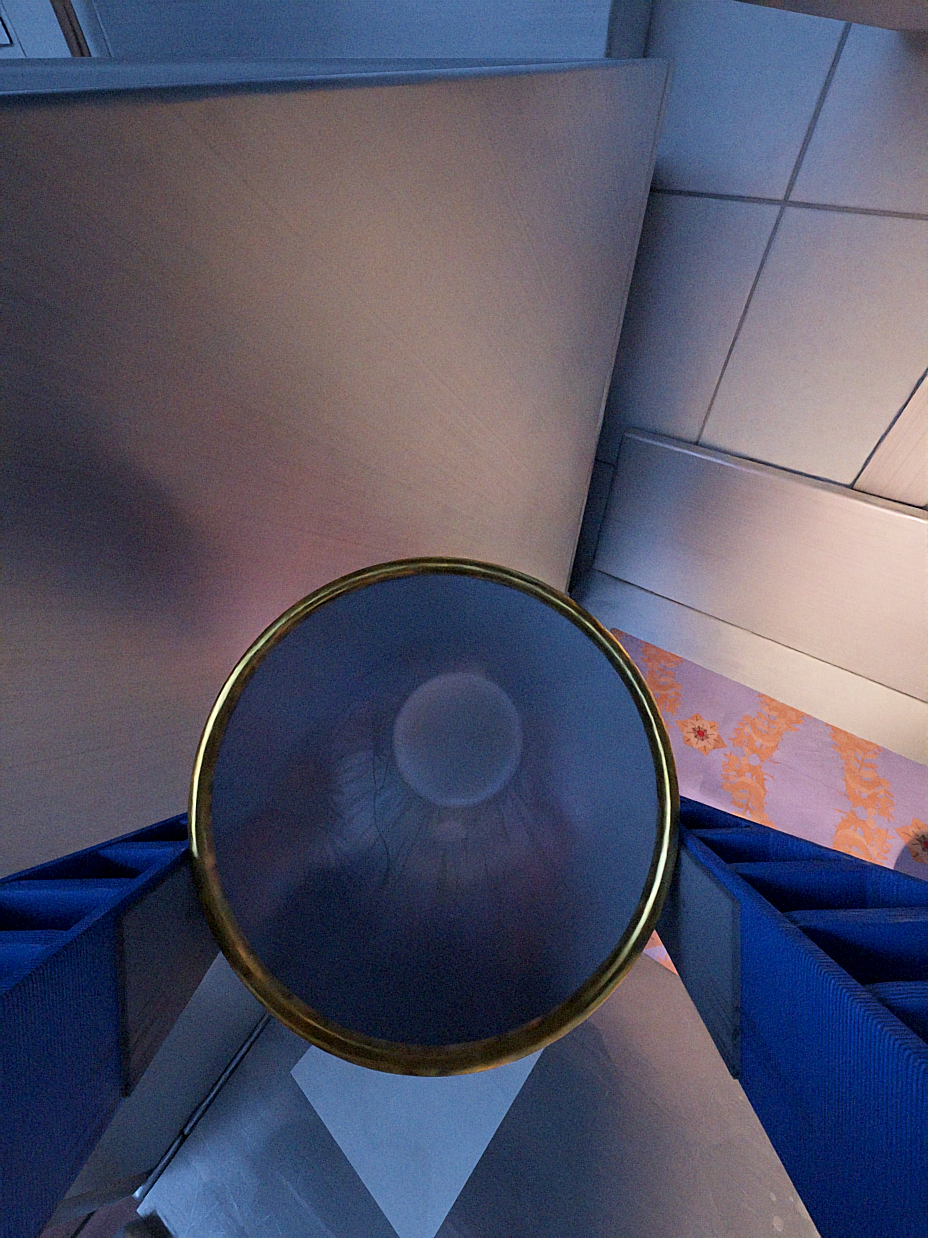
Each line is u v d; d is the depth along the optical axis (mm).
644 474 553
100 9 504
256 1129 331
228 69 191
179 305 129
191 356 136
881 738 515
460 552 330
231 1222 305
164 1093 289
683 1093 341
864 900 61
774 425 476
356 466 210
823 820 460
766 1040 52
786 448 483
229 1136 329
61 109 97
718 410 495
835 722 527
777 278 408
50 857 162
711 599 609
